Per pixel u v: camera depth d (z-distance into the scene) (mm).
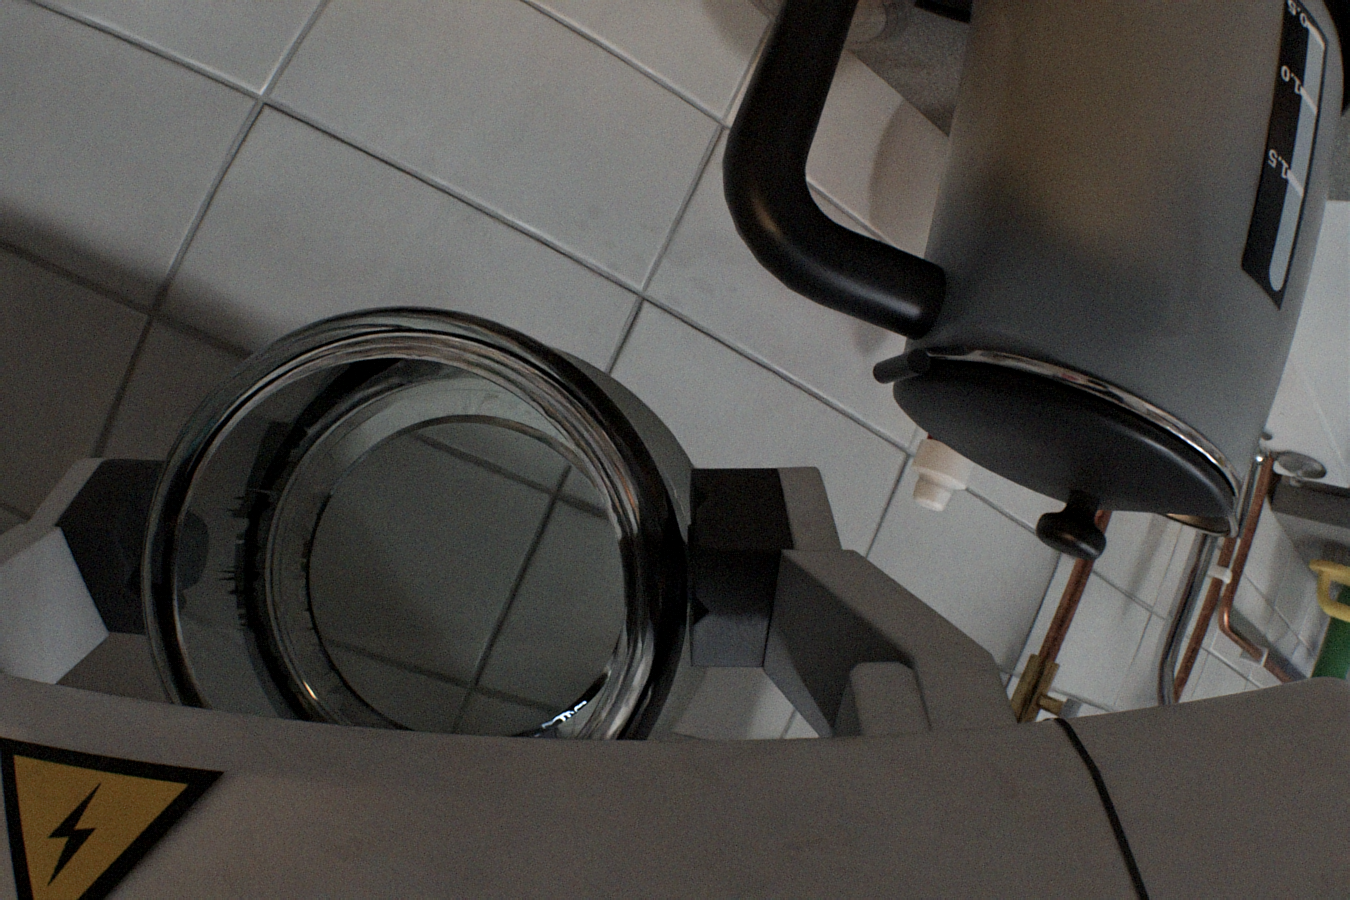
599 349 414
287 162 332
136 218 305
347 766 53
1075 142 203
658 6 397
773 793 52
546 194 389
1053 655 578
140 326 314
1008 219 216
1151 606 715
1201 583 622
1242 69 182
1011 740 56
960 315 225
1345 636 810
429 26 348
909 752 55
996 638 596
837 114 457
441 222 369
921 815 50
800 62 231
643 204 412
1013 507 579
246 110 319
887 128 475
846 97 459
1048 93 211
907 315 236
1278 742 51
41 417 298
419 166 360
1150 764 52
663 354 431
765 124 230
